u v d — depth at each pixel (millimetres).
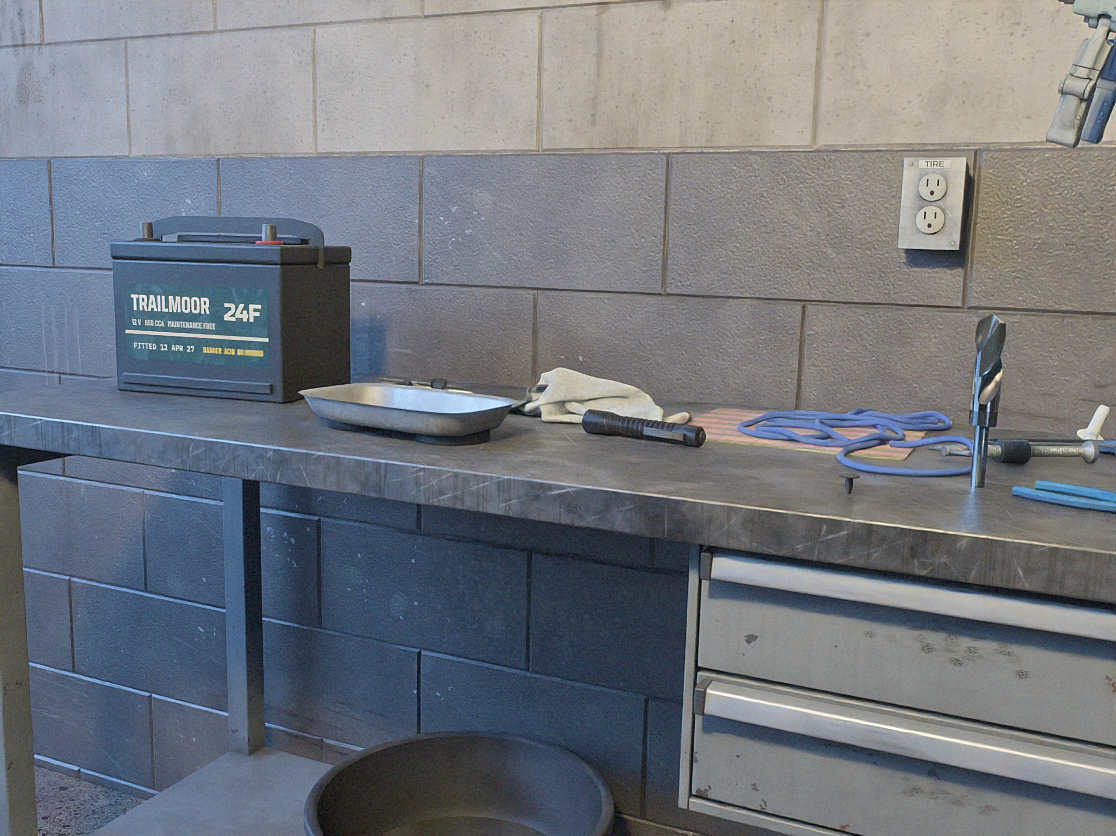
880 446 1178
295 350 1396
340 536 1824
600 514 959
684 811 1623
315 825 1403
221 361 1399
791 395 1469
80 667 2137
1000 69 1308
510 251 1618
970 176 1339
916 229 1332
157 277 1412
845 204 1406
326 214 1747
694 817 1617
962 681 882
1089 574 798
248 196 1808
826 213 1418
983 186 1334
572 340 1595
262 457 1112
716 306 1497
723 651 967
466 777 1675
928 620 887
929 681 894
